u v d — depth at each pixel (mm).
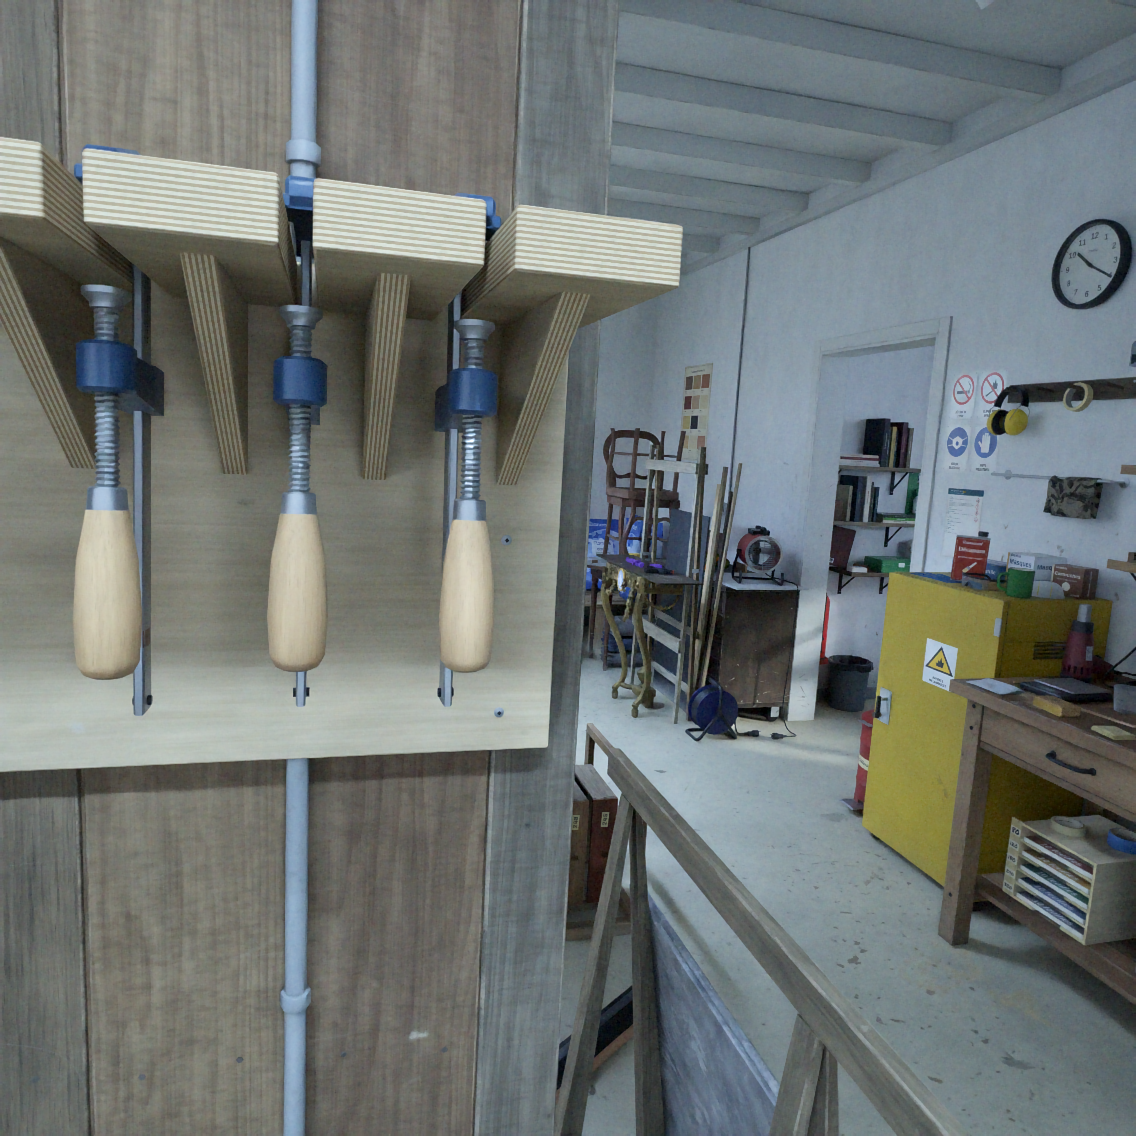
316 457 574
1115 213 2921
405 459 590
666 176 4577
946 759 3014
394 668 610
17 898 588
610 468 5885
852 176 4231
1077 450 3057
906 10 2795
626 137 3911
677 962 1334
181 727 578
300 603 440
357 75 565
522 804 676
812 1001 869
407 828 654
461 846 668
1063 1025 2365
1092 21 2801
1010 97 3383
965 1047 2255
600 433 7038
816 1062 863
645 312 6982
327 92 562
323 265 406
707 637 4757
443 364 587
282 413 564
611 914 1425
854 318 4374
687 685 4914
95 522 409
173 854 611
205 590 568
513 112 595
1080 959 2339
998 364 3425
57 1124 618
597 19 600
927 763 3109
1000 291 3420
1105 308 2954
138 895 609
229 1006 638
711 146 4022
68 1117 619
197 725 580
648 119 3842
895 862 3271
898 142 3681
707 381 6066
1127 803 2139
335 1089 671
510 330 567
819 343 4659
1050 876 2565
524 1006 704
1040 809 2941
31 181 339
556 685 668
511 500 614
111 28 525
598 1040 2123
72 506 540
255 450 563
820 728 4835
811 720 4972
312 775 628
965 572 3133
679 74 3353
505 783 669
